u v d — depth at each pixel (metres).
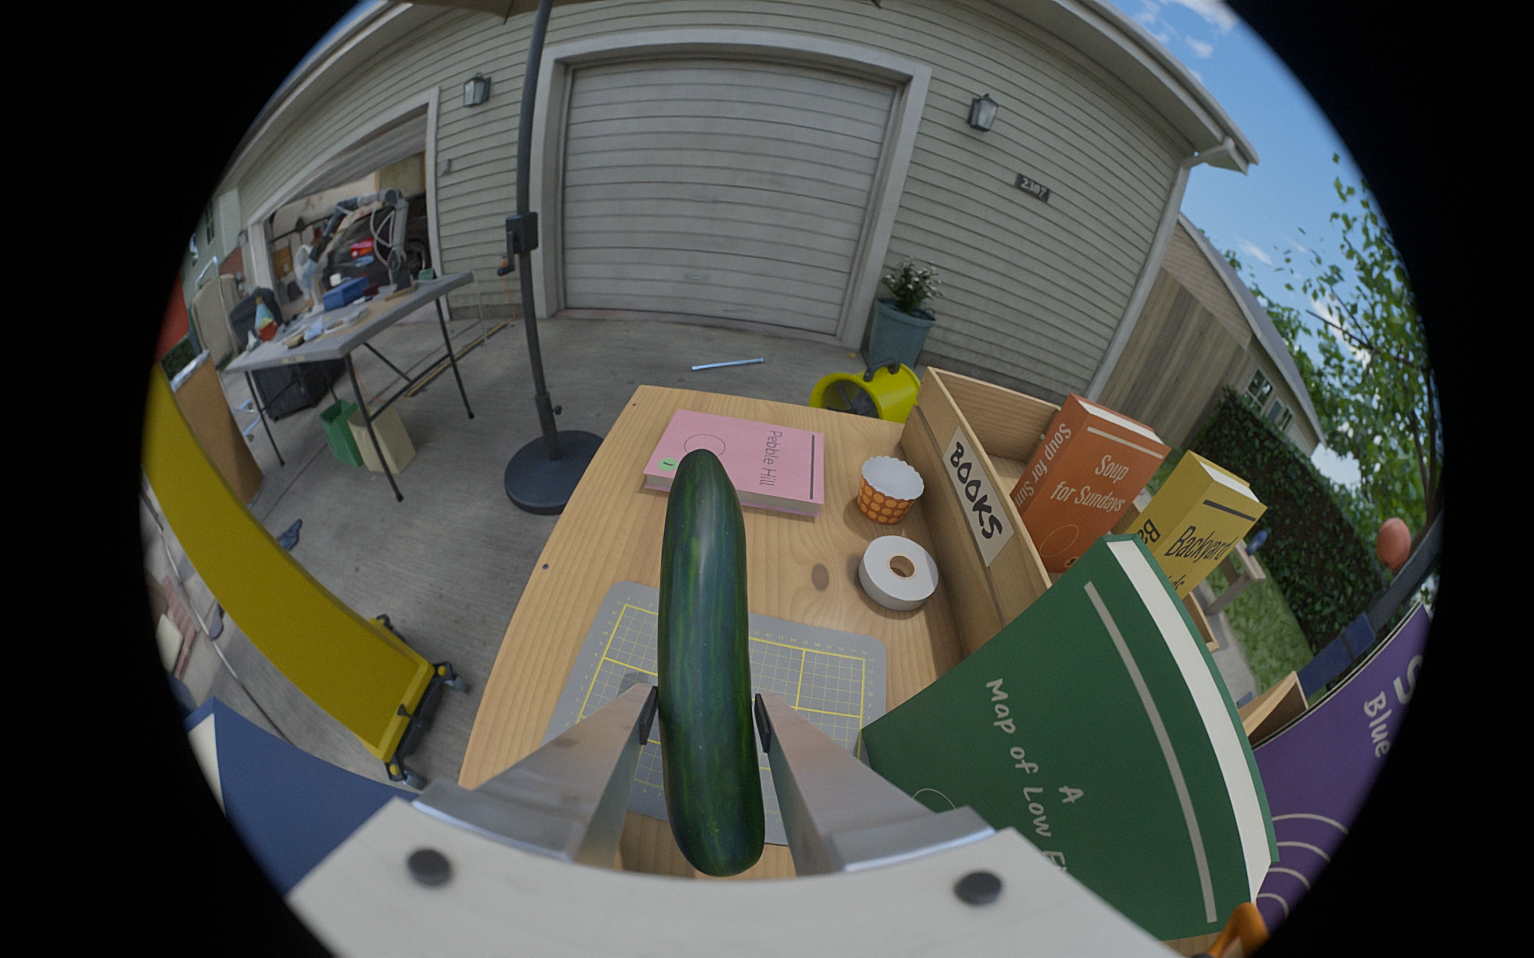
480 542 1.067
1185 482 0.155
